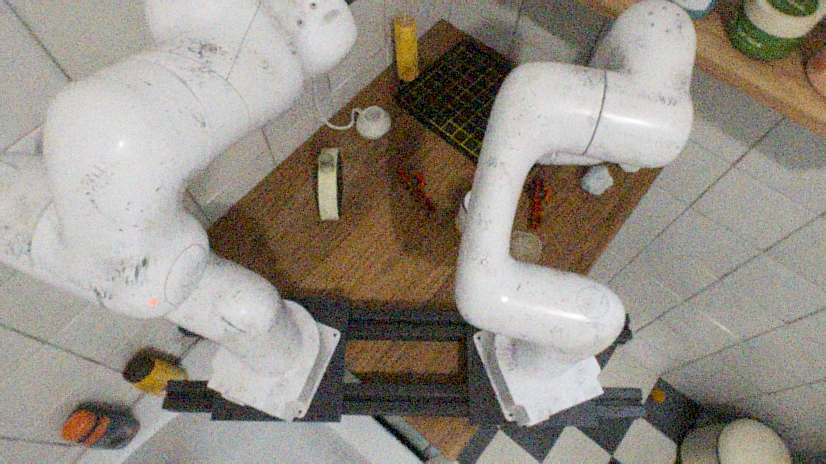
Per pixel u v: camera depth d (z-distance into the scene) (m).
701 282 1.195
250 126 0.367
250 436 1.415
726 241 1.054
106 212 0.288
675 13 0.482
